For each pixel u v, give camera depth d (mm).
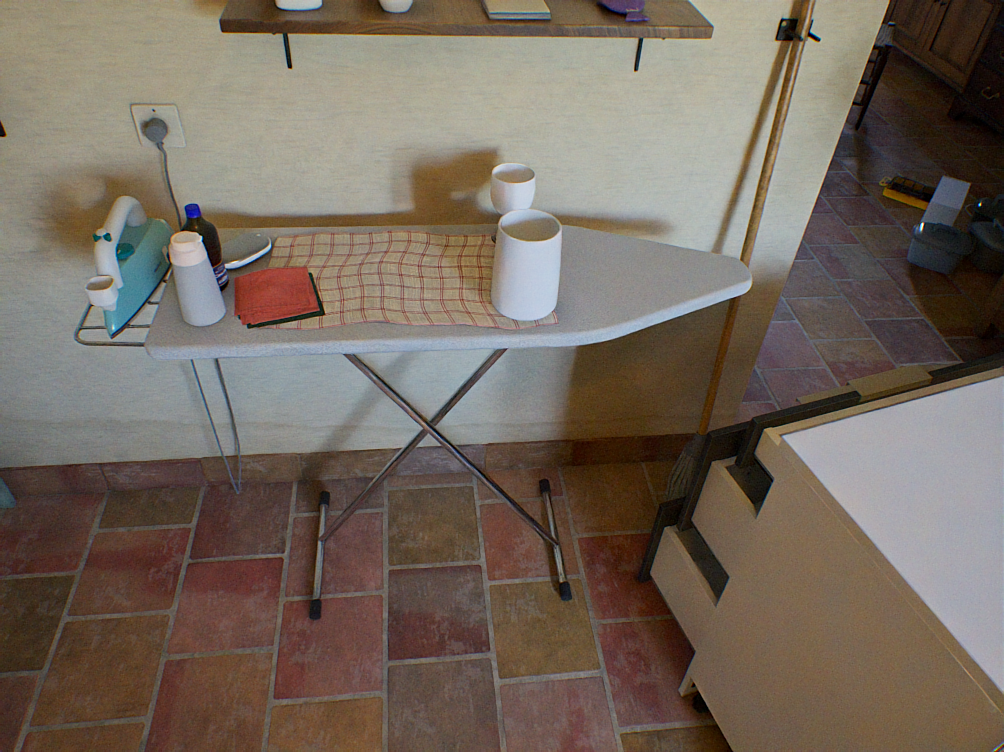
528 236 1330
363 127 1485
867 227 3382
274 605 1864
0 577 1886
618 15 1299
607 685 1755
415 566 1968
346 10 1249
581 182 1621
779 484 1227
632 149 1582
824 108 1567
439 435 1668
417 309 1342
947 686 976
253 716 1663
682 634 1859
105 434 1966
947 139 4136
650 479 2226
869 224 3402
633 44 1434
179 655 1759
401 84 1437
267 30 1206
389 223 1637
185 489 2115
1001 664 923
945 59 4550
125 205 1327
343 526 2049
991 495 1124
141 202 1541
